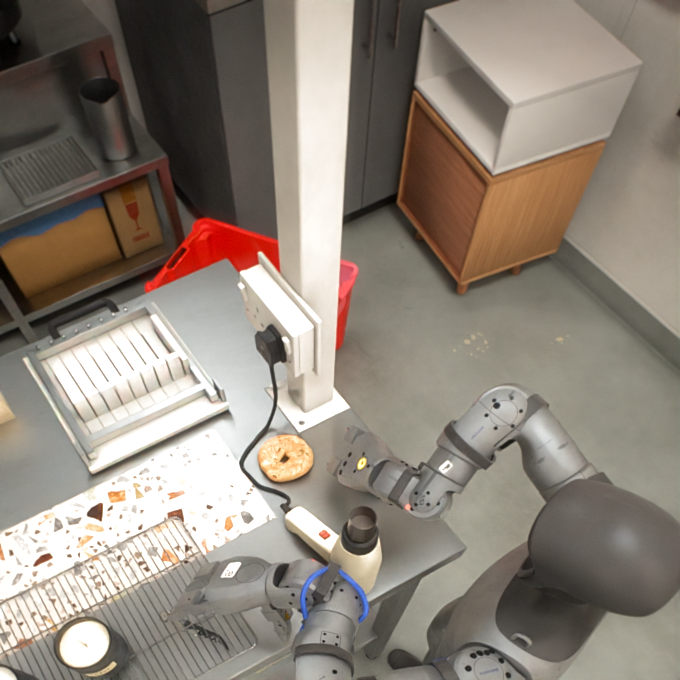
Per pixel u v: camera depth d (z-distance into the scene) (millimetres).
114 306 1103
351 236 2422
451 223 2062
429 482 736
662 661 1768
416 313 2268
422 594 1868
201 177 2156
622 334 2200
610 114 1727
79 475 1022
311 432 1037
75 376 1060
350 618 666
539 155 1760
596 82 1613
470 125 1816
